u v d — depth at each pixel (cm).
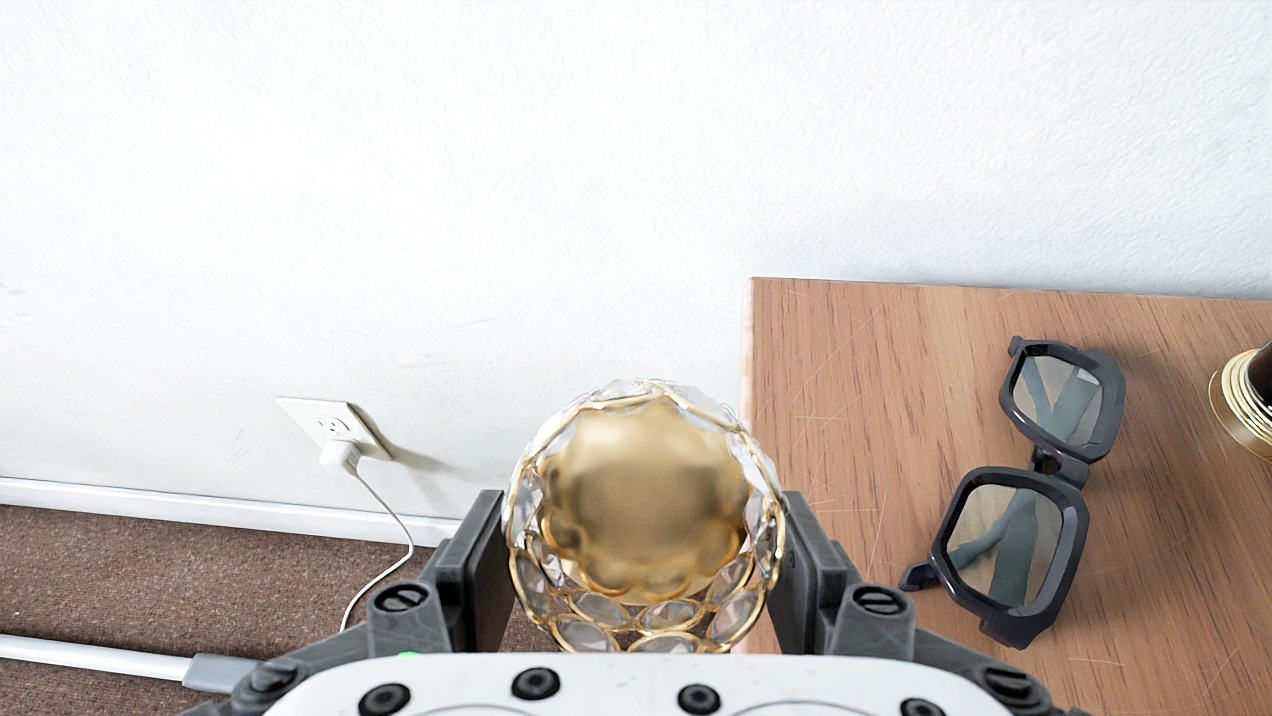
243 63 31.0
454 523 78.9
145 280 46.4
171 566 86.7
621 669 8.6
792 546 13.5
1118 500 25.6
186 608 83.2
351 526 82.8
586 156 33.0
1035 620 21.3
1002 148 29.8
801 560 12.7
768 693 8.1
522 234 38.1
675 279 39.7
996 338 30.6
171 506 85.0
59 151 37.1
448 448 63.3
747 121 30.3
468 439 61.1
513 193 35.6
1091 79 26.8
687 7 26.4
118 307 49.8
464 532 13.5
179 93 32.9
